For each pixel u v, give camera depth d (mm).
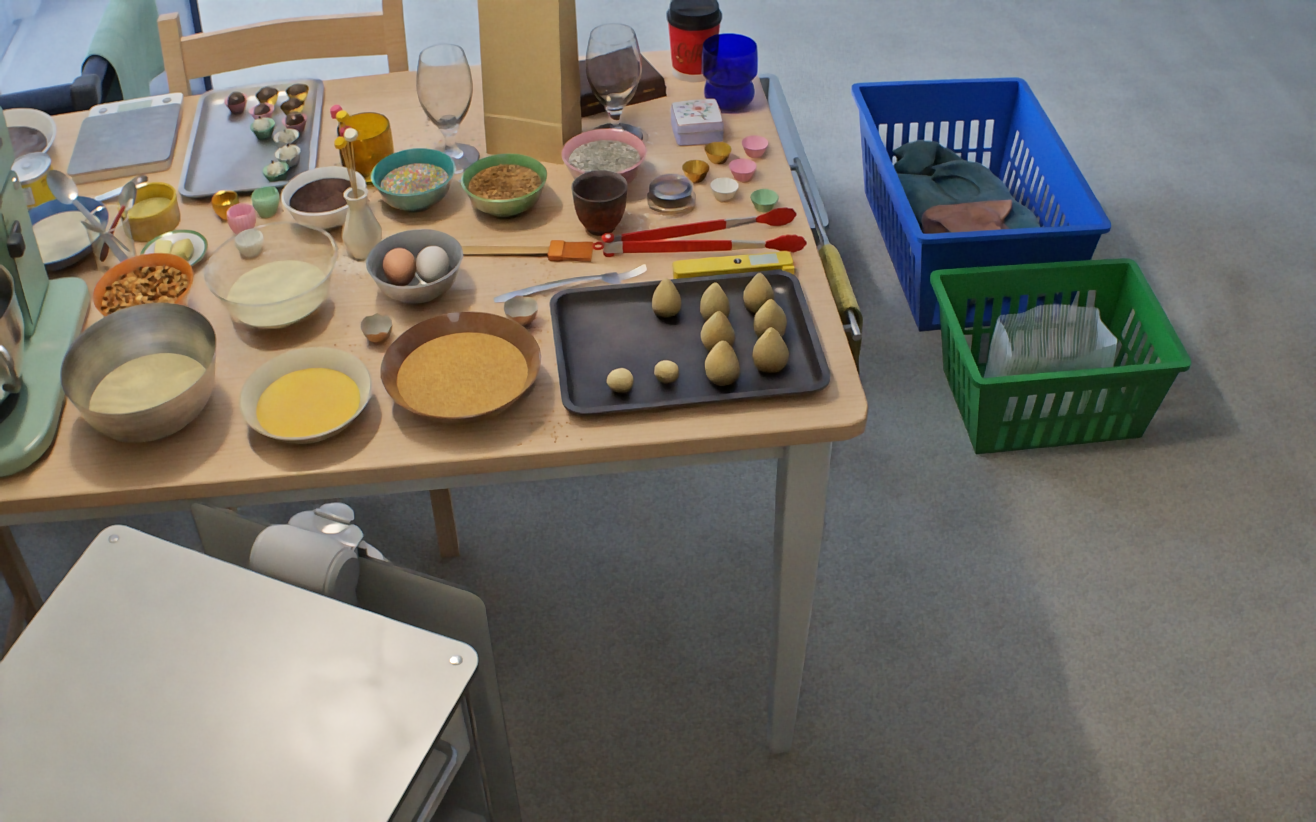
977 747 2271
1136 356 2956
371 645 1320
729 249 1944
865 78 3740
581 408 1706
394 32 2288
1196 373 2920
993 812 2182
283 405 1705
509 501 2652
